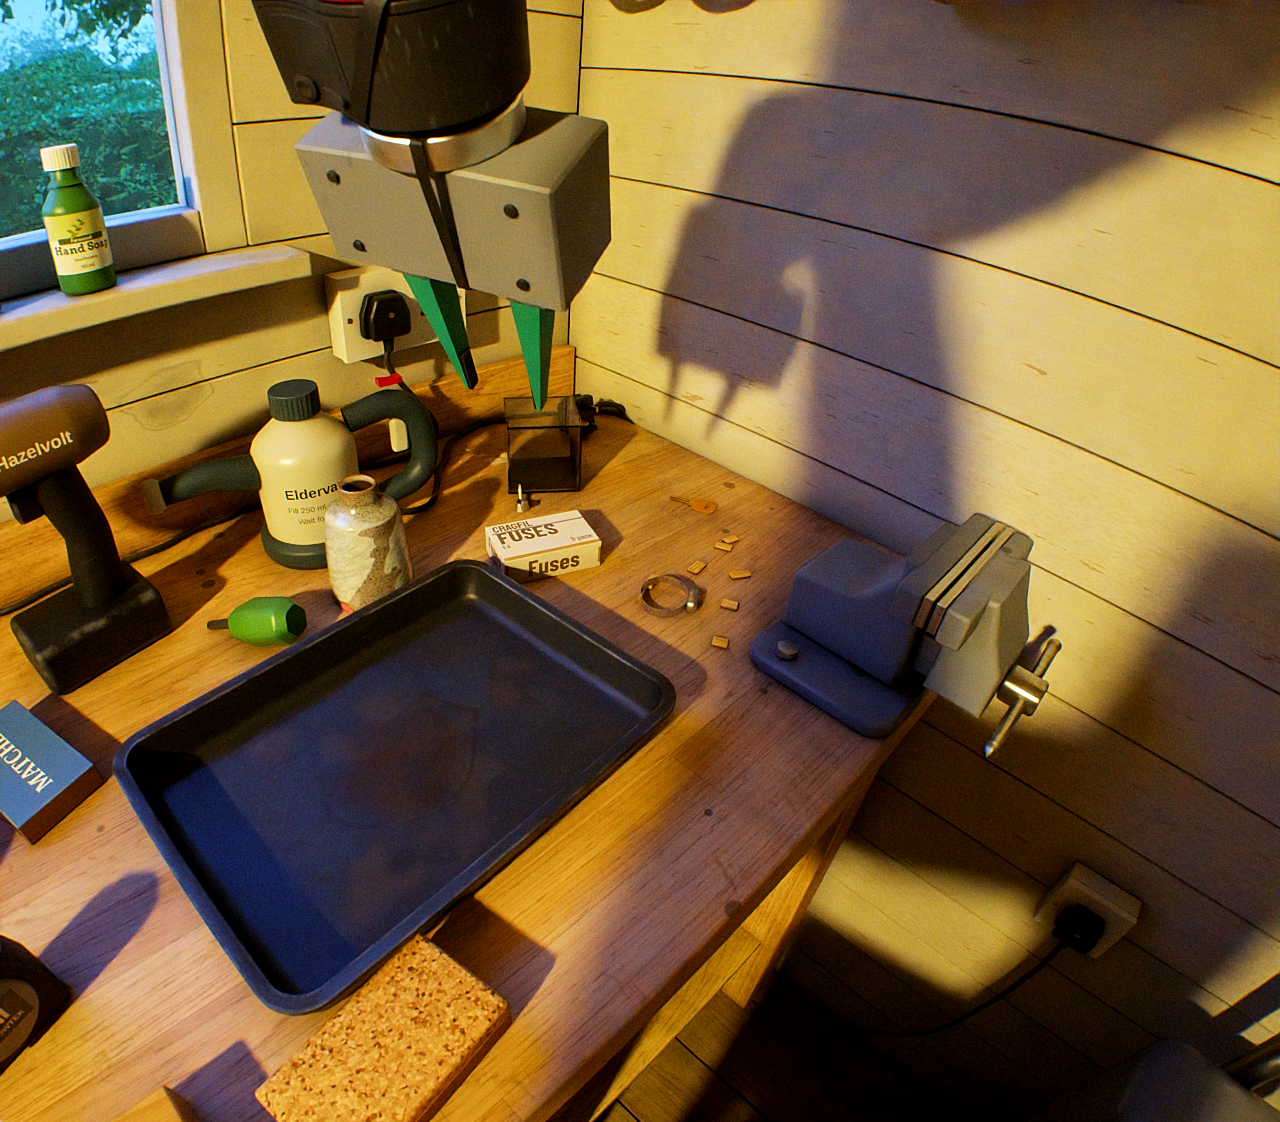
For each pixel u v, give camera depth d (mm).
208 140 506
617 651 507
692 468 812
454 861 397
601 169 292
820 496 752
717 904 391
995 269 532
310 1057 278
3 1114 245
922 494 665
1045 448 563
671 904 390
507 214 272
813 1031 1118
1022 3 424
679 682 536
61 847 366
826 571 543
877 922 960
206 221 540
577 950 363
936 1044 974
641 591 612
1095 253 472
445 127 241
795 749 490
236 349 614
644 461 817
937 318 584
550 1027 328
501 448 817
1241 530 471
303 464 555
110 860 366
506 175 261
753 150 633
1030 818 713
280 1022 312
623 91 701
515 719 489
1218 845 565
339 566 542
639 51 665
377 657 526
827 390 693
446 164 259
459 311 399
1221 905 581
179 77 467
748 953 995
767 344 719
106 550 469
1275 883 532
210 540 632
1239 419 444
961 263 549
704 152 670
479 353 832
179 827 388
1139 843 627
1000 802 734
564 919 377
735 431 797
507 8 216
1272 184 369
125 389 552
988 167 499
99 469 565
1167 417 482
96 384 531
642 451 837
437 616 568
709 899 394
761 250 677
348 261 654
